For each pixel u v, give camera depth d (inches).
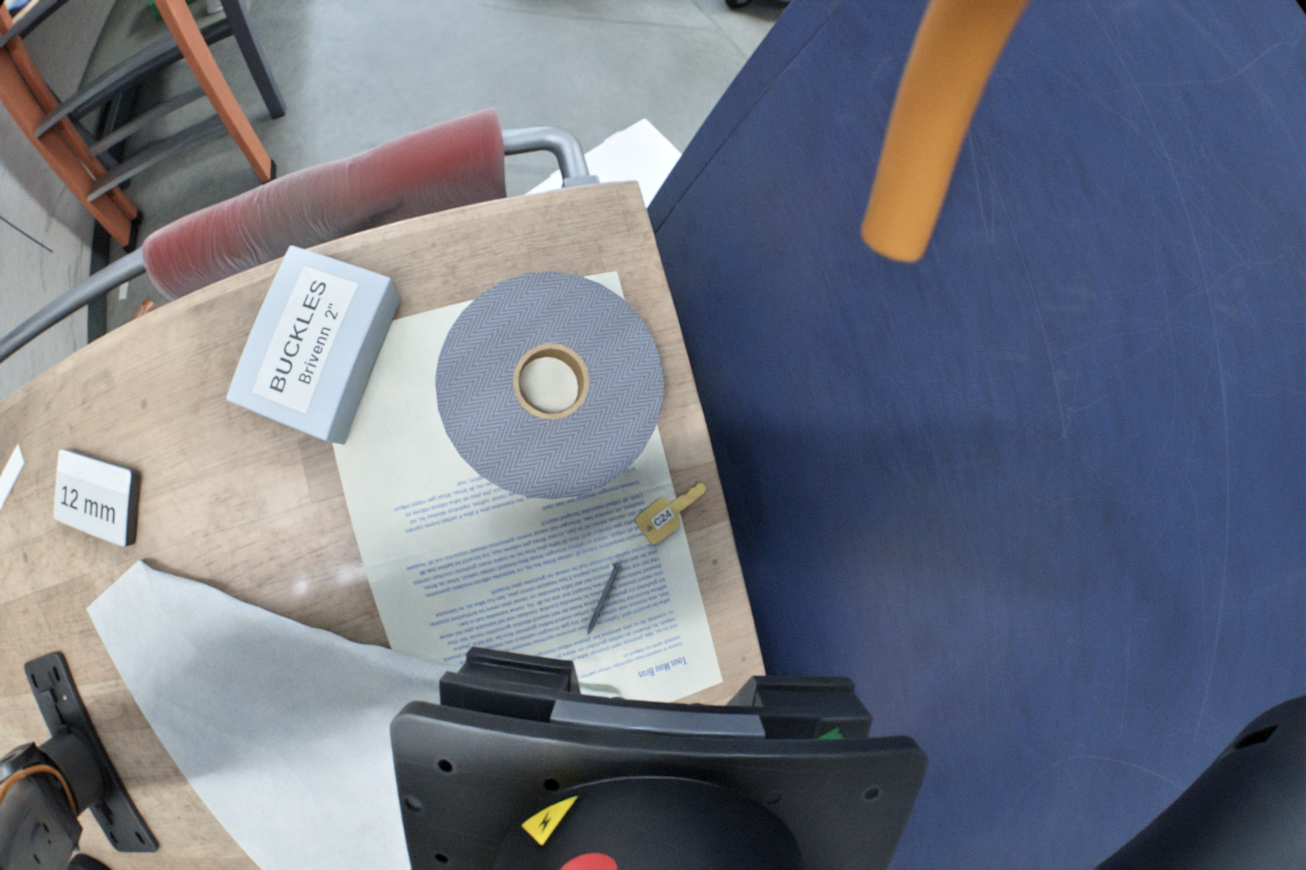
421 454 13.33
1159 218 4.10
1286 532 3.07
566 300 13.40
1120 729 5.85
